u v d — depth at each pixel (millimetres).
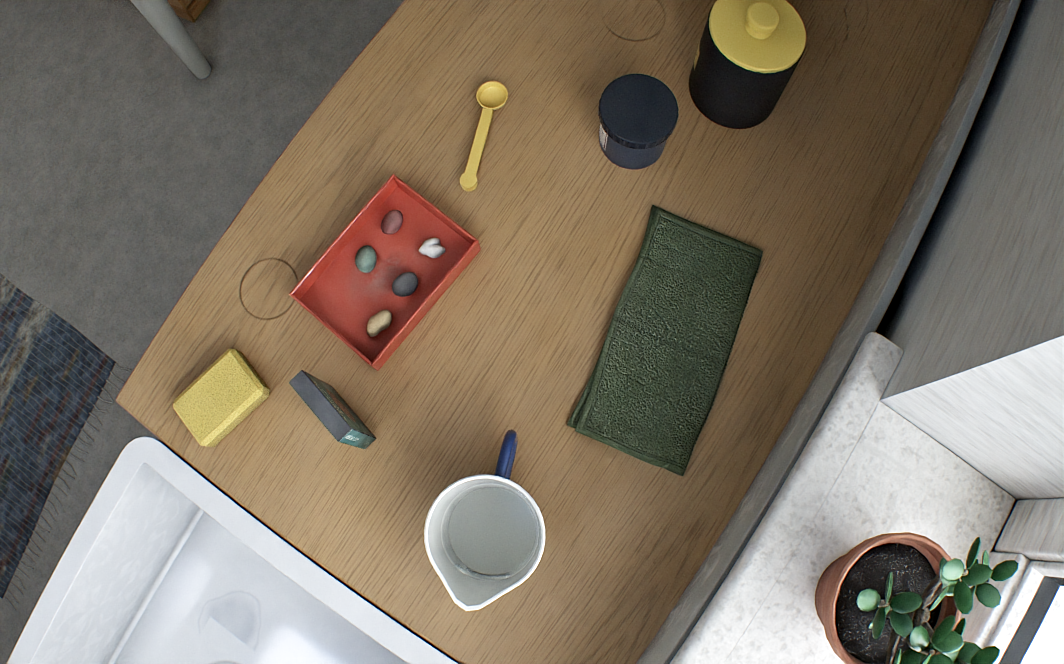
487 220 845
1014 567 470
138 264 1795
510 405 811
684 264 822
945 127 820
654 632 767
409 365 820
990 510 632
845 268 827
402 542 789
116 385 1745
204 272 844
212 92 1869
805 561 631
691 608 702
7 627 1646
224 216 1808
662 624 769
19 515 1690
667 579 776
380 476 801
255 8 1910
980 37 864
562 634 770
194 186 1825
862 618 546
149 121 1862
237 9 1912
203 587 1008
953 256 664
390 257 837
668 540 783
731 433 800
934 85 864
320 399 706
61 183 1842
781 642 620
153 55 1898
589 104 866
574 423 800
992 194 636
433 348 823
